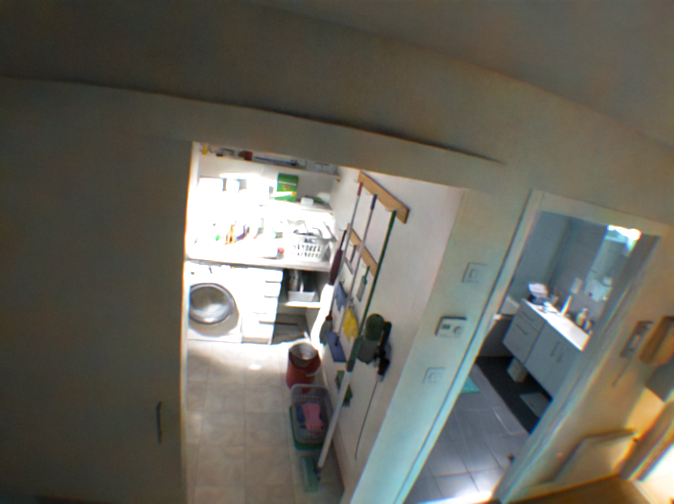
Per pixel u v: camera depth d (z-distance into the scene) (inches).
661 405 89.38
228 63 36.18
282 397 111.13
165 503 58.20
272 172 131.48
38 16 30.20
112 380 45.83
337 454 94.34
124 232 38.63
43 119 31.82
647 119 39.21
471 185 44.17
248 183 131.30
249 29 35.25
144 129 34.44
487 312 56.26
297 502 79.84
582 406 76.49
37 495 52.85
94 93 32.07
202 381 109.72
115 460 51.86
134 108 33.46
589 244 127.99
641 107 34.50
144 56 34.17
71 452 49.67
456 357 59.76
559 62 29.28
